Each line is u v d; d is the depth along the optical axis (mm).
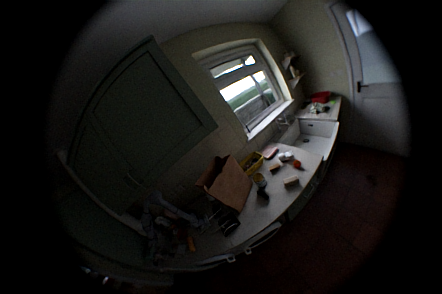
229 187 449
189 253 331
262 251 557
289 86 881
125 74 192
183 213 448
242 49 693
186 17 238
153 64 235
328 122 520
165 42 365
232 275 404
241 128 805
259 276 310
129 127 275
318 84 710
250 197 538
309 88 880
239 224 408
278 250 481
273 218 337
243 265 487
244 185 538
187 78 546
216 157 611
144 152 330
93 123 166
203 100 638
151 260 291
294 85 845
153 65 237
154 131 328
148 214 332
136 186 335
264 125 864
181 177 730
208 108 668
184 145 385
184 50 452
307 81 831
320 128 641
